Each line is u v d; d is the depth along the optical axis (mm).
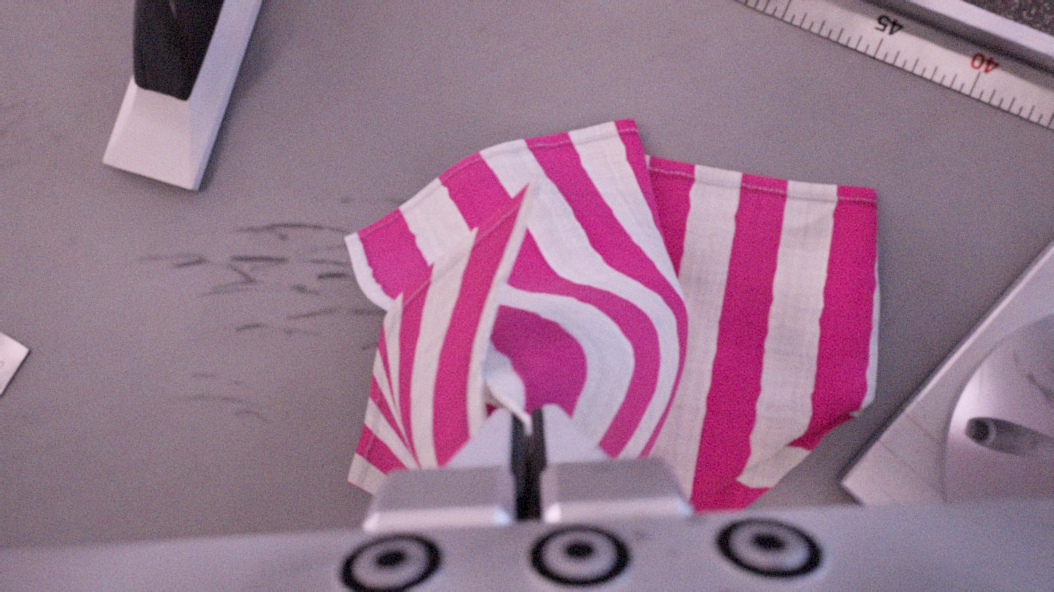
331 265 360
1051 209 343
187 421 358
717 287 346
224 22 361
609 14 362
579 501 69
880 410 340
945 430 327
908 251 345
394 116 364
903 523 58
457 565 55
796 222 346
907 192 347
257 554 58
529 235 297
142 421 359
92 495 358
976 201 345
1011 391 309
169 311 363
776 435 321
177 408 359
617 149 346
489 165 326
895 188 347
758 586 51
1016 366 314
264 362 358
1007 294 335
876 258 338
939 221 345
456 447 125
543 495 73
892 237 346
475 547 57
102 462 359
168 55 342
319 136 366
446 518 68
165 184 368
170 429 358
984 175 346
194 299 363
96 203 370
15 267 369
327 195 363
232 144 368
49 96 376
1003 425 311
